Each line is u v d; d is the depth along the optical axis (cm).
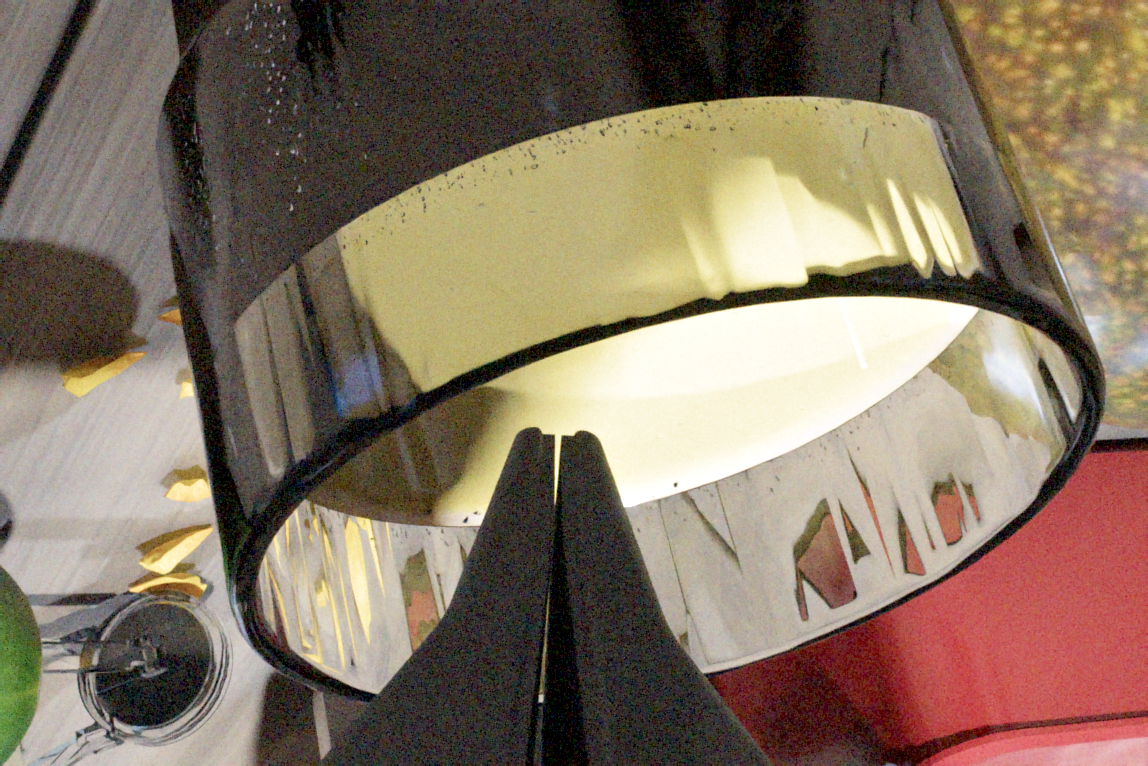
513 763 19.2
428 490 31.0
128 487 46.9
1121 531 53.2
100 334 42.5
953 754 49.8
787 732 54.8
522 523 21.7
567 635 21.1
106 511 47.5
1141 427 36.2
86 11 36.0
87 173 38.8
